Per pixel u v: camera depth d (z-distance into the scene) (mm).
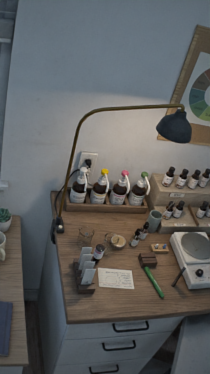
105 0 1063
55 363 1401
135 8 1098
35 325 1962
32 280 1968
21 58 1142
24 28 1075
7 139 1342
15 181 1483
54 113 1309
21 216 1623
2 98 1330
